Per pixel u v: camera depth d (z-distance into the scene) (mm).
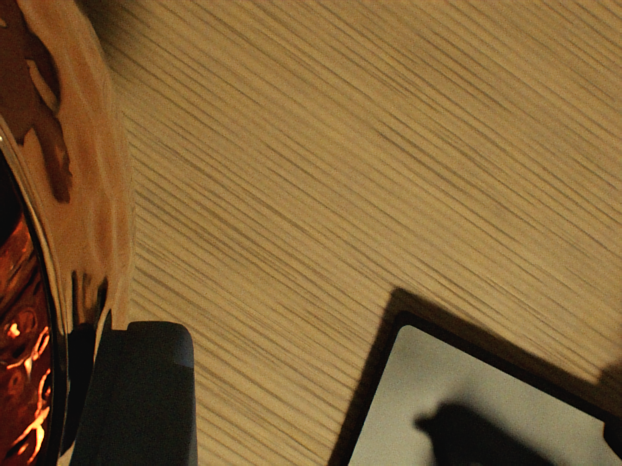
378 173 281
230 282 285
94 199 202
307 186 281
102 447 172
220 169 280
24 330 273
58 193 192
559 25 276
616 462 288
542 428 286
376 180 282
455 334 289
